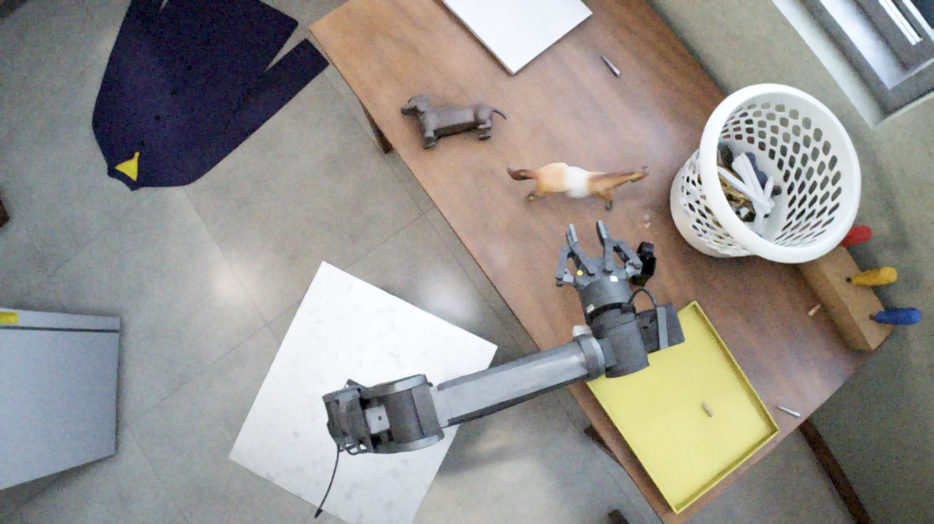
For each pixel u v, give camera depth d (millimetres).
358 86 1094
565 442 1722
